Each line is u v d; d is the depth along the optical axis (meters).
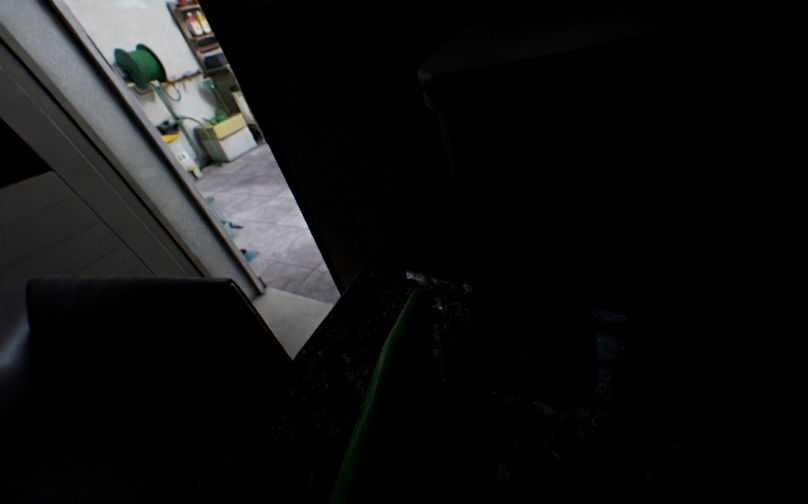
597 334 0.229
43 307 0.842
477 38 0.248
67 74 1.100
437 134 0.464
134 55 3.066
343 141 0.552
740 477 0.163
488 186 0.233
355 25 0.424
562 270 0.265
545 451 0.184
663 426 0.183
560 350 0.226
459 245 0.335
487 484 0.179
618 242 0.290
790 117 0.306
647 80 0.165
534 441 0.189
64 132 1.079
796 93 0.296
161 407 0.792
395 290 0.305
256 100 0.594
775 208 0.283
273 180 3.099
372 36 0.422
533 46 0.187
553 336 0.235
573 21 0.210
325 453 0.209
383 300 0.299
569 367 0.216
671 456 0.173
